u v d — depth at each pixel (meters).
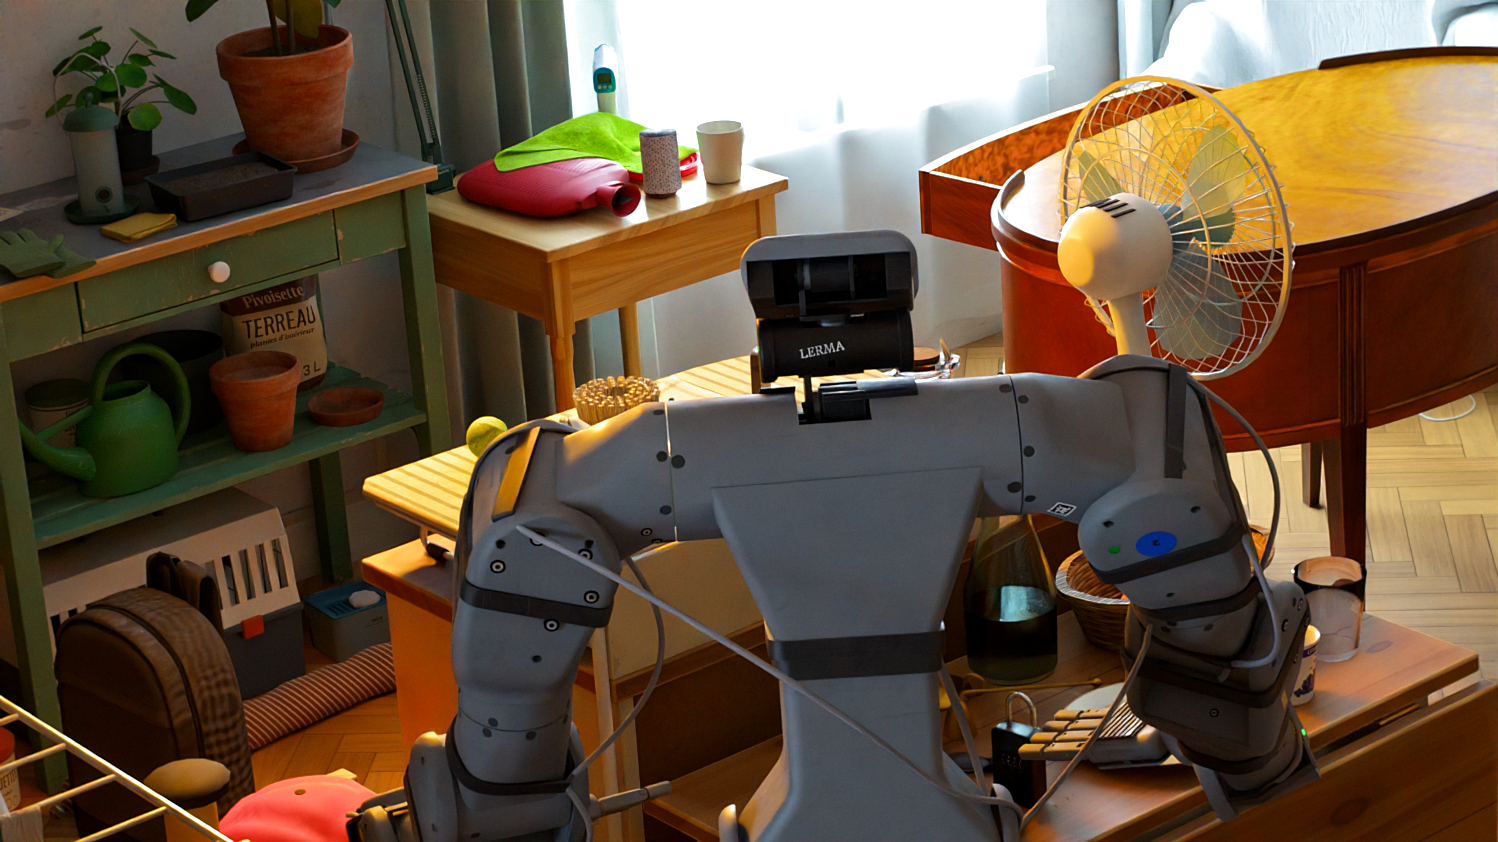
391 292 5.776
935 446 2.402
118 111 5.234
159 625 4.650
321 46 5.311
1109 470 2.418
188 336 5.426
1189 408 2.476
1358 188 4.942
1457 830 3.512
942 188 5.297
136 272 4.962
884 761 2.451
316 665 5.447
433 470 3.641
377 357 5.789
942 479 2.404
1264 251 4.657
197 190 5.062
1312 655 3.407
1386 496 5.814
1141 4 6.602
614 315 5.935
